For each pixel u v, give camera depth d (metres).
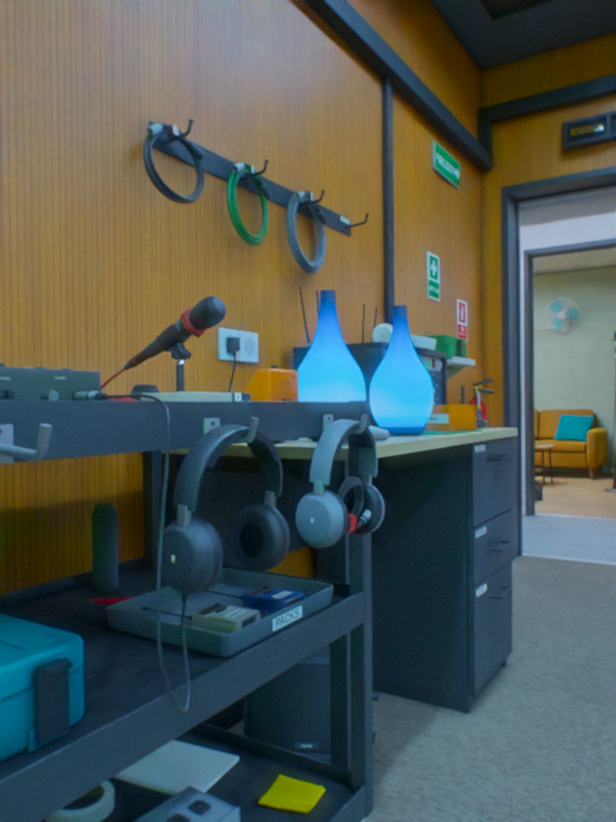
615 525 4.726
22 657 0.666
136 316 1.523
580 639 2.443
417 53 2.950
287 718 1.479
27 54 1.286
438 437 1.577
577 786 1.504
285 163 2.048
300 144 2.122
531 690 2.011
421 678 1.938
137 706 0.763
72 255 1.373
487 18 3.220
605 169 3.382
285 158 2.049
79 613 1.113
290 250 2.070
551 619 2.674
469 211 3.552
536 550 3.942
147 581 1.315
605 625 2.595
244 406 0.859
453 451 1.877
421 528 1.932
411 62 2.892
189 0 1.680
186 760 1.263
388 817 1.398
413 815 1.403
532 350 5.226
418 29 2.961
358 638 1.148
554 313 8.537
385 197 2.632
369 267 2.536
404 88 2.733
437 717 1.844
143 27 1.546
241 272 1.858
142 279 1.539
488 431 1.911
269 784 1.194
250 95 1.897
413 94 2.787
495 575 2.027
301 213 2.116
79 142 1.389
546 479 7.674
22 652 0.680
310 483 2.004
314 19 2.199
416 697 1.947
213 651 0.912
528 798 1.460
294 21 2.096
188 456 0.733
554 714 1.854
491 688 2.029
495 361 3.705
